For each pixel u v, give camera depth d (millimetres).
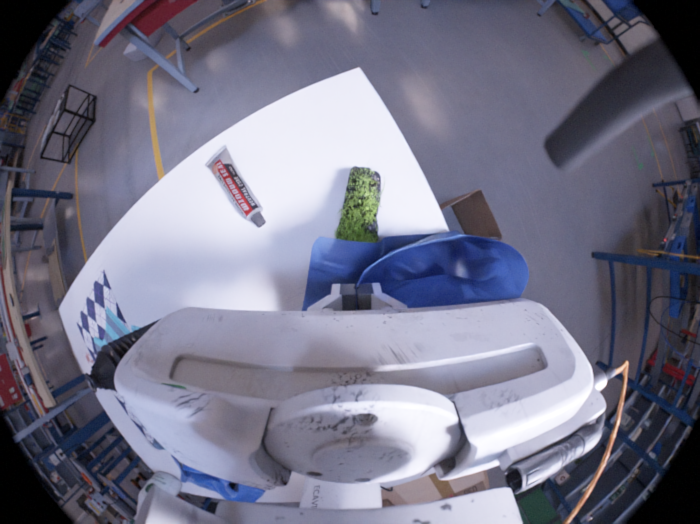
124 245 275
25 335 390
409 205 263
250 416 54
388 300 135
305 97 254
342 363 80
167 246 273
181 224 270
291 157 261
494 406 54
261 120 257
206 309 111
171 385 55
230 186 245
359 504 159
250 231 269
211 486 299
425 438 55
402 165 259
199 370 74
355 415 54
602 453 996
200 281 276
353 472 59
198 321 100
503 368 71
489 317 98
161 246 273
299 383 73
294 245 269
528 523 712
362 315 107
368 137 257
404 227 265
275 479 57
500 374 69
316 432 53
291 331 96
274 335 94
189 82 943
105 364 115
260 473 53
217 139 260
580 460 1078
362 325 100
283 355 83
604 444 1082
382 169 260
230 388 68
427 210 263
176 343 83
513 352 78
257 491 311
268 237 269
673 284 411
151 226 271
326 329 98
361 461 56
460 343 85
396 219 265
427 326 97
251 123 257
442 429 54
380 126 255
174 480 313
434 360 78
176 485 304
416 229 265
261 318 105
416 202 262
